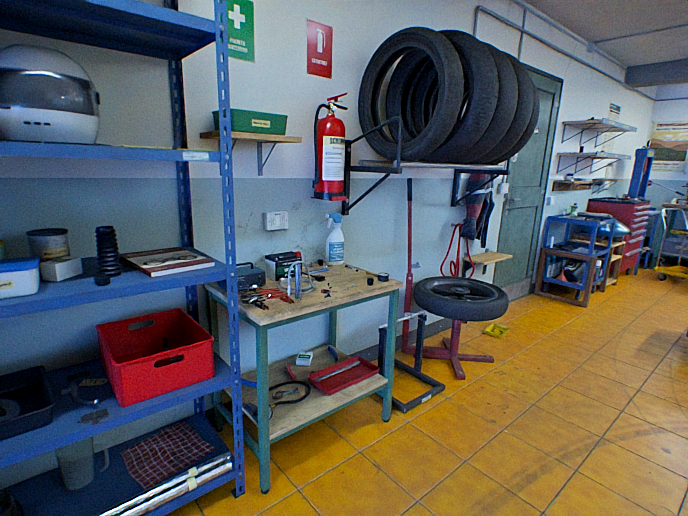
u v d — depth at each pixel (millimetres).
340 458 1698
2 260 1011
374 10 1982
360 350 2458
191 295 1653
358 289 1647
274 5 1637
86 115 1035
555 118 3588
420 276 2714
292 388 1779
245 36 1582
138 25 1136
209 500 1468
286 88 1751
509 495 1533
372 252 2344
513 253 3621
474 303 2227
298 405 1655
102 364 1409
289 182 1863
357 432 1866
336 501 1481
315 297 1532
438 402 2125
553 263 4025
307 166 1911
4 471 1352
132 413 1164
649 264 5523
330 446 1768
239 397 1399
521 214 3563
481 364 2552
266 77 1679
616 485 1598
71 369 1383
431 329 2947
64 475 1414
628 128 3937
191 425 1702
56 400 1205
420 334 2290
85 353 1441
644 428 1962
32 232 1165
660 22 3169
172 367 1252
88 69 1274
